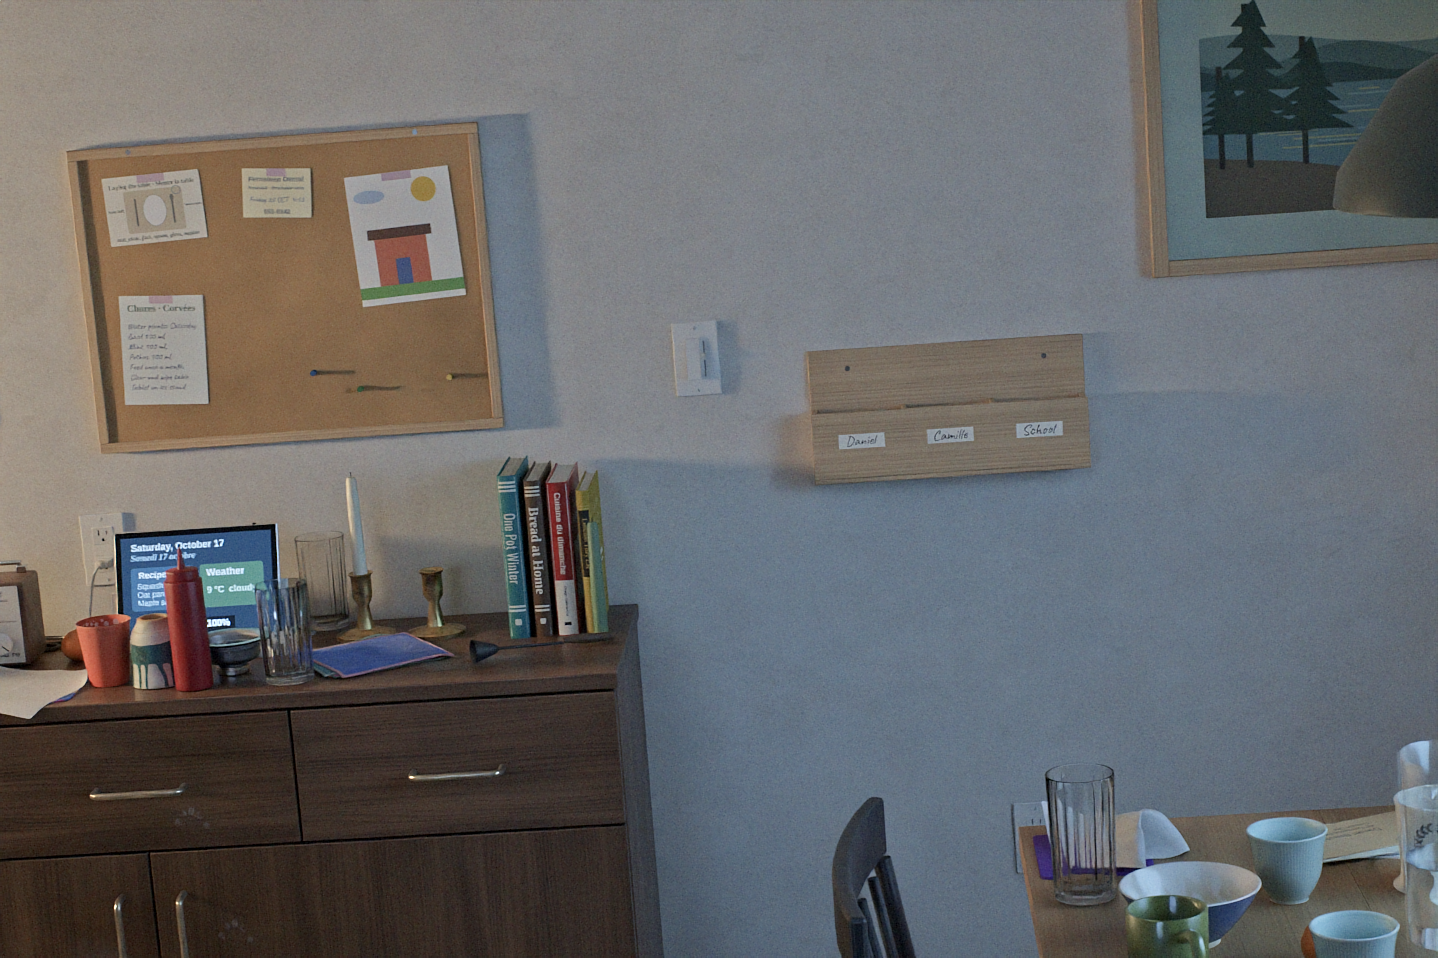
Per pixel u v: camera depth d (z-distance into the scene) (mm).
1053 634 4624
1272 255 4470
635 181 4514
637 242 4532
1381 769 4645
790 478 4594
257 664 4419
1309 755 4645
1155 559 4595
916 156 4489
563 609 4449
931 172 4493
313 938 4308
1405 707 4624
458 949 4302
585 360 4571
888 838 4700
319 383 4582
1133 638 4620
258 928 4309
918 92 4470
